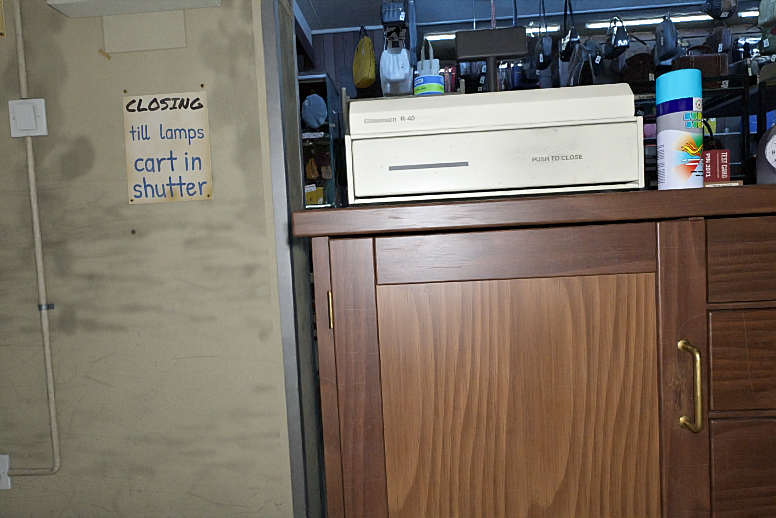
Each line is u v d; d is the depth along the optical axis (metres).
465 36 1.024
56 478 1.190
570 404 0.641
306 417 1.216
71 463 1.186
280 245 1.127
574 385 0.640
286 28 1.210
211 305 1.145
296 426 1.148
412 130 0.687
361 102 0.703
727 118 4.312
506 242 0.626
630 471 0.642
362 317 0.641
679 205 0.607
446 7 3.953
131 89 1.128
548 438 0.645
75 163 1.144
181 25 1.113
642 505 0.643
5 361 1.180
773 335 0.634
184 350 1.155
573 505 0.648
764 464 0.644
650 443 0.638
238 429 1.158
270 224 1.127
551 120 0.676
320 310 0.664
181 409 1.163
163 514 1.180
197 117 1.121
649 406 0.636
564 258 0.623
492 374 0.645
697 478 0.629
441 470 0.655
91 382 1.172
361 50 4.393
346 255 0.637
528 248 0.625
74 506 1.191
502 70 4.632
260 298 1.138
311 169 4.658
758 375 0.638
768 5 3.455
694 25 4.245
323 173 4.733
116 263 1.152
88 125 1.138
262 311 1.139
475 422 0.649
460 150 0.666
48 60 1.134
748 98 2.321
